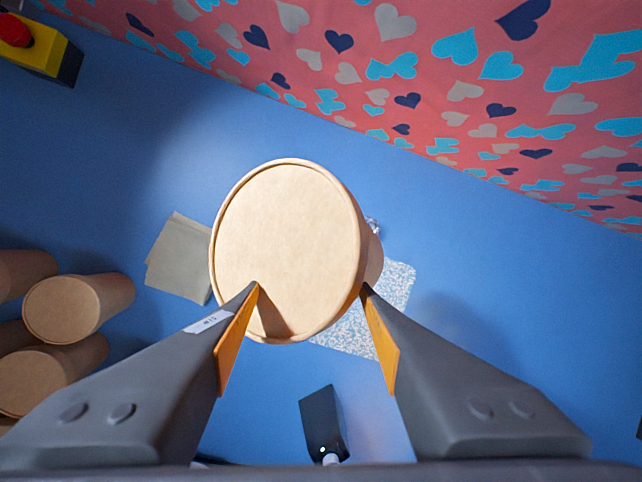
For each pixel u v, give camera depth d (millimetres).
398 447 536
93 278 380
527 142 369
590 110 280
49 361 349
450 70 284
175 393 57
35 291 343
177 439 54
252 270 136
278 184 136
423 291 531
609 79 238
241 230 145
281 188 134
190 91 454
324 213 119
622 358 608
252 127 471
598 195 457
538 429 51
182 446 56
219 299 142
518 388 61
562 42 219
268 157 477
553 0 191
